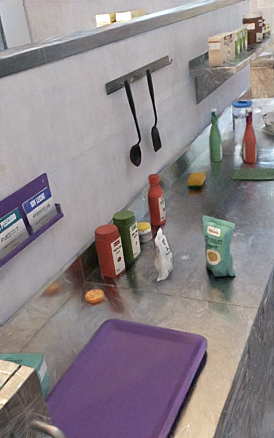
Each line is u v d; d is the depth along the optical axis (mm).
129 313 1391
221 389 1092
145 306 1412
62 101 1413
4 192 1219
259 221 1809
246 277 1485
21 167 1271
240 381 1177
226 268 1481
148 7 5632
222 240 1434
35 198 1314
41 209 1334
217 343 1231
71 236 1528
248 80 3565
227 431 1256
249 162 2373
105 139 1672
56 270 1468
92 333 1329
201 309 1367
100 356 1222
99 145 1636
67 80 1427
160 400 1069
